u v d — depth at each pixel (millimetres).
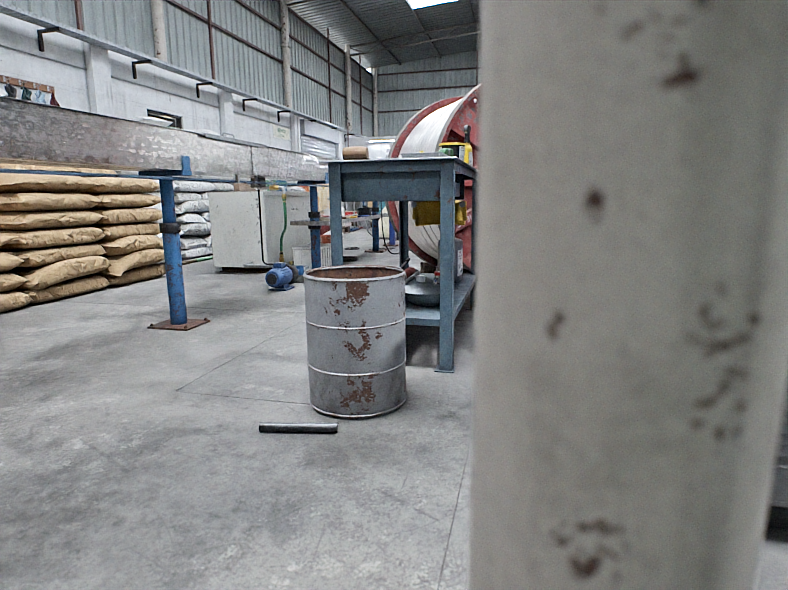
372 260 5768
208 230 6381
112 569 964
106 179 4024
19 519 1117
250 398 1804
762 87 185
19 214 3387
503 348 250
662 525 219
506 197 237
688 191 192
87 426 1587
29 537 1056
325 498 1195
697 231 194
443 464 1343
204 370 2106
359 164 1984
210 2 9192
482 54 253
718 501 218
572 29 199
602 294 208
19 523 1103
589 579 233
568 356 221
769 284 203
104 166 2278
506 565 265
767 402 218
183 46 8712
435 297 2197
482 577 289
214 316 3085
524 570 255
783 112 189
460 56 18424
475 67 18305
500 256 246
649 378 208
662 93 187
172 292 2798
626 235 201
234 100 9851
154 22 7769
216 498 1198
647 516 219
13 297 3269
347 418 1622
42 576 944
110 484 1259
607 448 219
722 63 182
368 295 1550
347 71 16204
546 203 218
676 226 195
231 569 964
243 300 3566
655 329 203
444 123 3672
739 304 201
